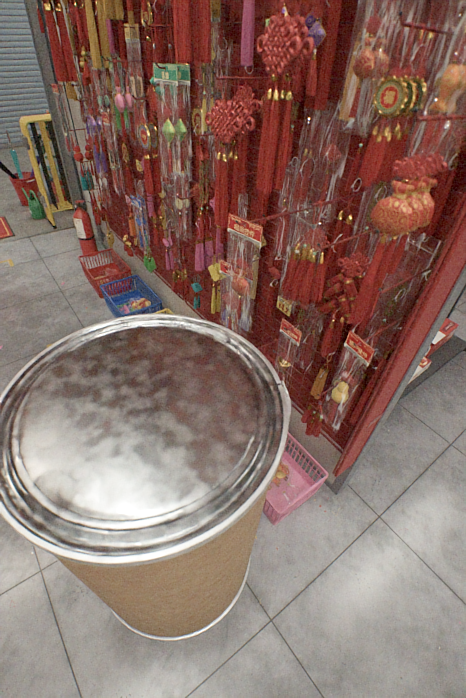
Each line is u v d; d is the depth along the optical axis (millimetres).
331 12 674
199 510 525
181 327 854
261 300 1369
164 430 630
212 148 1219
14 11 4701
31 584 1172
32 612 1111
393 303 844
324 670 1035
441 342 2070
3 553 1239
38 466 566
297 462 1511
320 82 754
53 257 2885
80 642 1061
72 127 2526
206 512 530
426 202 511
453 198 678
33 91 5391
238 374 742
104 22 1259
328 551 1299
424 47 578
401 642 1092
